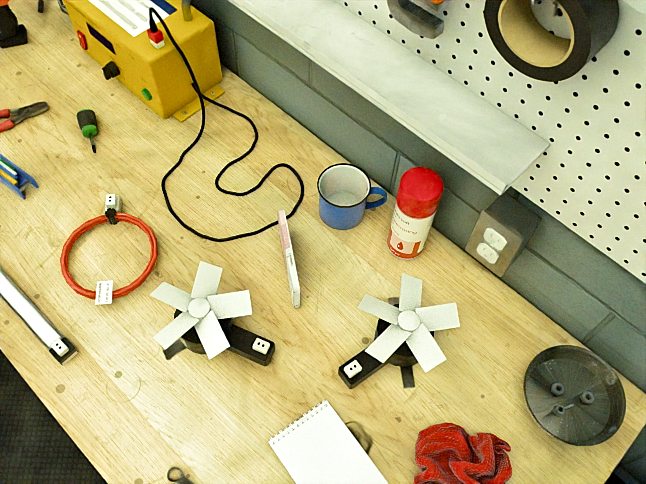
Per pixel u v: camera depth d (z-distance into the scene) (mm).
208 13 1177
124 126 1177
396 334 892
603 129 659
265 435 895
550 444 894
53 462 1713
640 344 876
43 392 919
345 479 861
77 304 992
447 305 910
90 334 967
